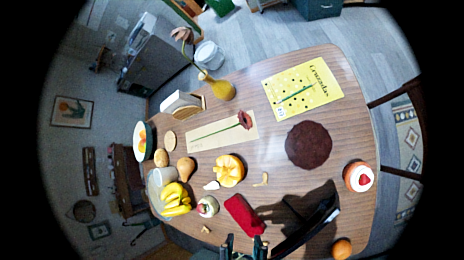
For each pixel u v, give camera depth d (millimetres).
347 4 533
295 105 276
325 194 229
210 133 401
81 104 940
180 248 1553
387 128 508
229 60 1274
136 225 1309
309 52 259
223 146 375
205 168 405
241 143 347
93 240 609
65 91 666
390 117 489
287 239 162
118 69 1501
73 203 601
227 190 360
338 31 684
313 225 134
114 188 1202
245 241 316
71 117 789
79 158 865
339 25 665
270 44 1045
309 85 253
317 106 249
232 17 1310
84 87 968
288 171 281
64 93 655
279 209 281
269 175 303
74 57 687
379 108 550
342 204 201
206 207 325
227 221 353
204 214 340
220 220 366
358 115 199
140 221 1482
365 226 151
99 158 1152
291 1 859
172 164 499
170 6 872
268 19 1052
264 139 316
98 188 1037
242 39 1208
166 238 1776
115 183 1191
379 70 516
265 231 291
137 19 837
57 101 557
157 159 504
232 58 1256
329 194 223
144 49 1007
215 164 386
